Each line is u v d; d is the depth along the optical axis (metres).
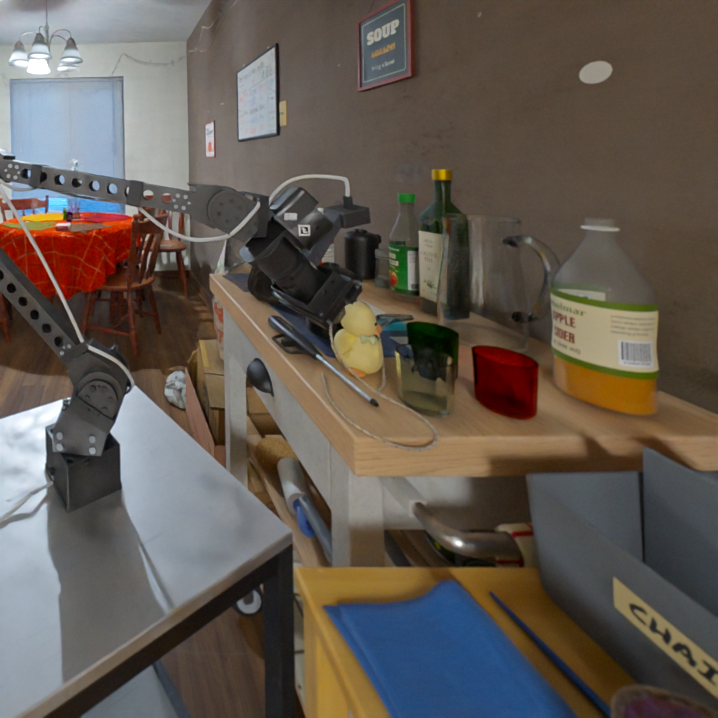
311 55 1.548
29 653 0.391
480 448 0.443
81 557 0.485
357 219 0.549
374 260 1.013
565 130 0.687
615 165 0.620
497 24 0.804
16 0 2.979
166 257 4.071
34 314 0.626
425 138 0.994
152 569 0.470
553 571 0.345
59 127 4.139
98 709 0.633
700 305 0.533
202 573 0.464
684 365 0.549
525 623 0.334
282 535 0.509
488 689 0.288
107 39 3.956
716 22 0.514
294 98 1.698
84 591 0.447
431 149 0.976
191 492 0.578
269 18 1.947
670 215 0.560
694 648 0.260
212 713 0.855
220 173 2.877
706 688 0.256
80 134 4.133
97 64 4.080
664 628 0.274
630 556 0.291
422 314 0.796
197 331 2.782
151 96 4.069
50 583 0.456
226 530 0.517
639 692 0.227
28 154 4.147
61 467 0.567
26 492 0.583
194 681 0.908
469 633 0.317
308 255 0.554
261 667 0.931
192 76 3.794
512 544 0.396
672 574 0.341
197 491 0.580
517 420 0.472
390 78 1.098
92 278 2.516
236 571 0.468
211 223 0.556
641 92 0.588
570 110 0.679
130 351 2.505
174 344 2.590
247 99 2.255
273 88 1.893
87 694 0.378
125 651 0.396
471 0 0.861
